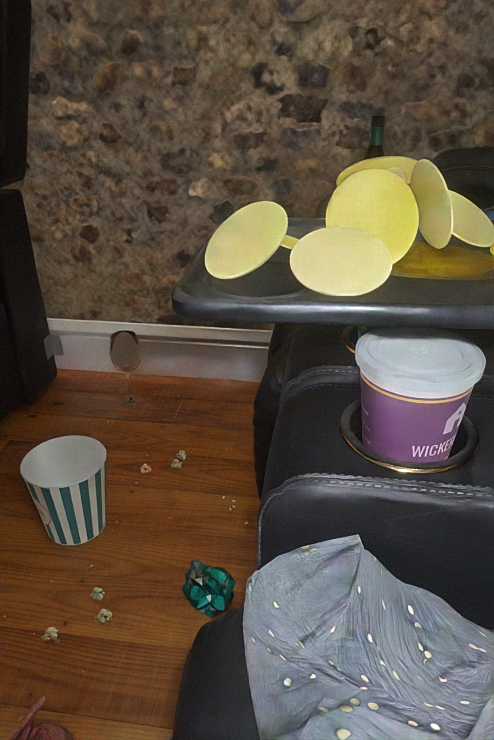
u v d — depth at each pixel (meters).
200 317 0.362
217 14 1.226
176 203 1.442
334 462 0.442
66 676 0.855
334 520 0.432
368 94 1.262
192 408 1.495
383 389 0.423
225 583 0.974
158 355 1.618
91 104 1.356
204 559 1.050
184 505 1.176
